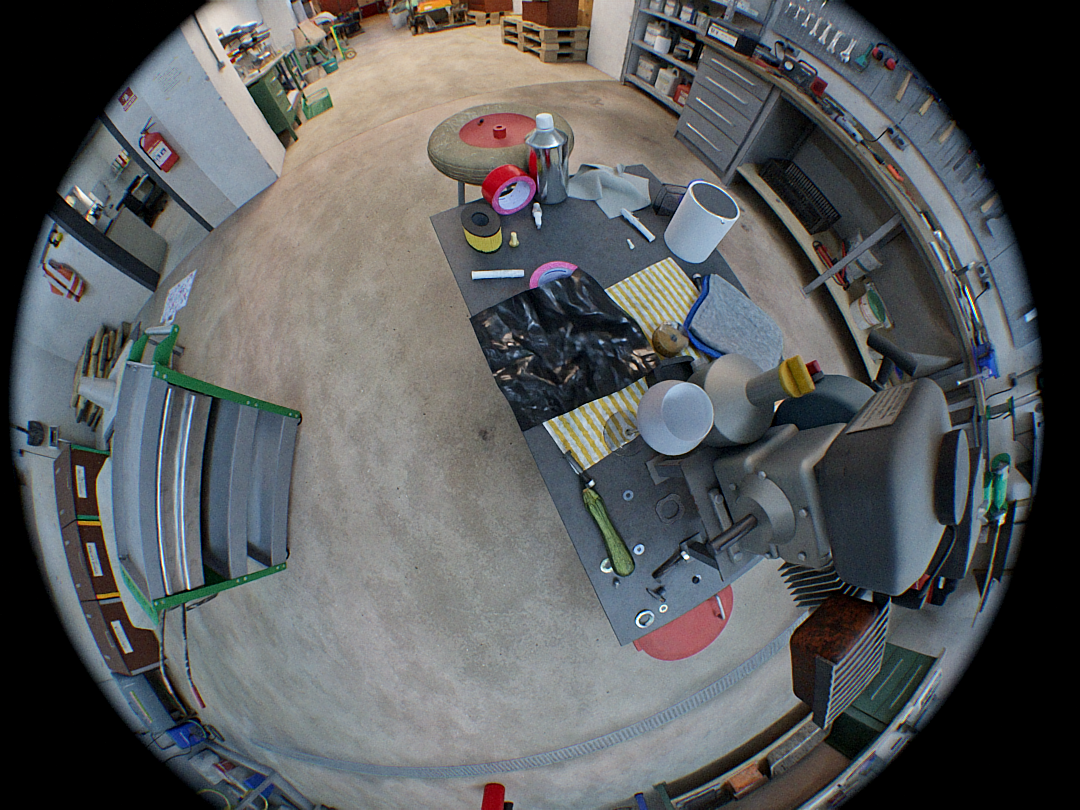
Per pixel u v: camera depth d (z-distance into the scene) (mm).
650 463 518
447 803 692
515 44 2047
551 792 745
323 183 1481
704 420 340
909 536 85
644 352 534
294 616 981
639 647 636
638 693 918
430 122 1584
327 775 672
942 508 69
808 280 1315
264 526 999
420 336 1234
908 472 93
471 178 606
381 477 1122
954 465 64
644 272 594
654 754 803
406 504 1103
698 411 352
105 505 536
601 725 880
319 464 1130
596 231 619
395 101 1710
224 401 860
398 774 754
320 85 2064
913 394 117
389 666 952
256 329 1265
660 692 913
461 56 1958
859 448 141
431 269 1299
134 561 342
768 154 1186
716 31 577
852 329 1046
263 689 841
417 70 1894
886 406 142
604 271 597
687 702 886
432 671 954
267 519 1006
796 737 521
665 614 464
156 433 425
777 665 888
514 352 548
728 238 1351
